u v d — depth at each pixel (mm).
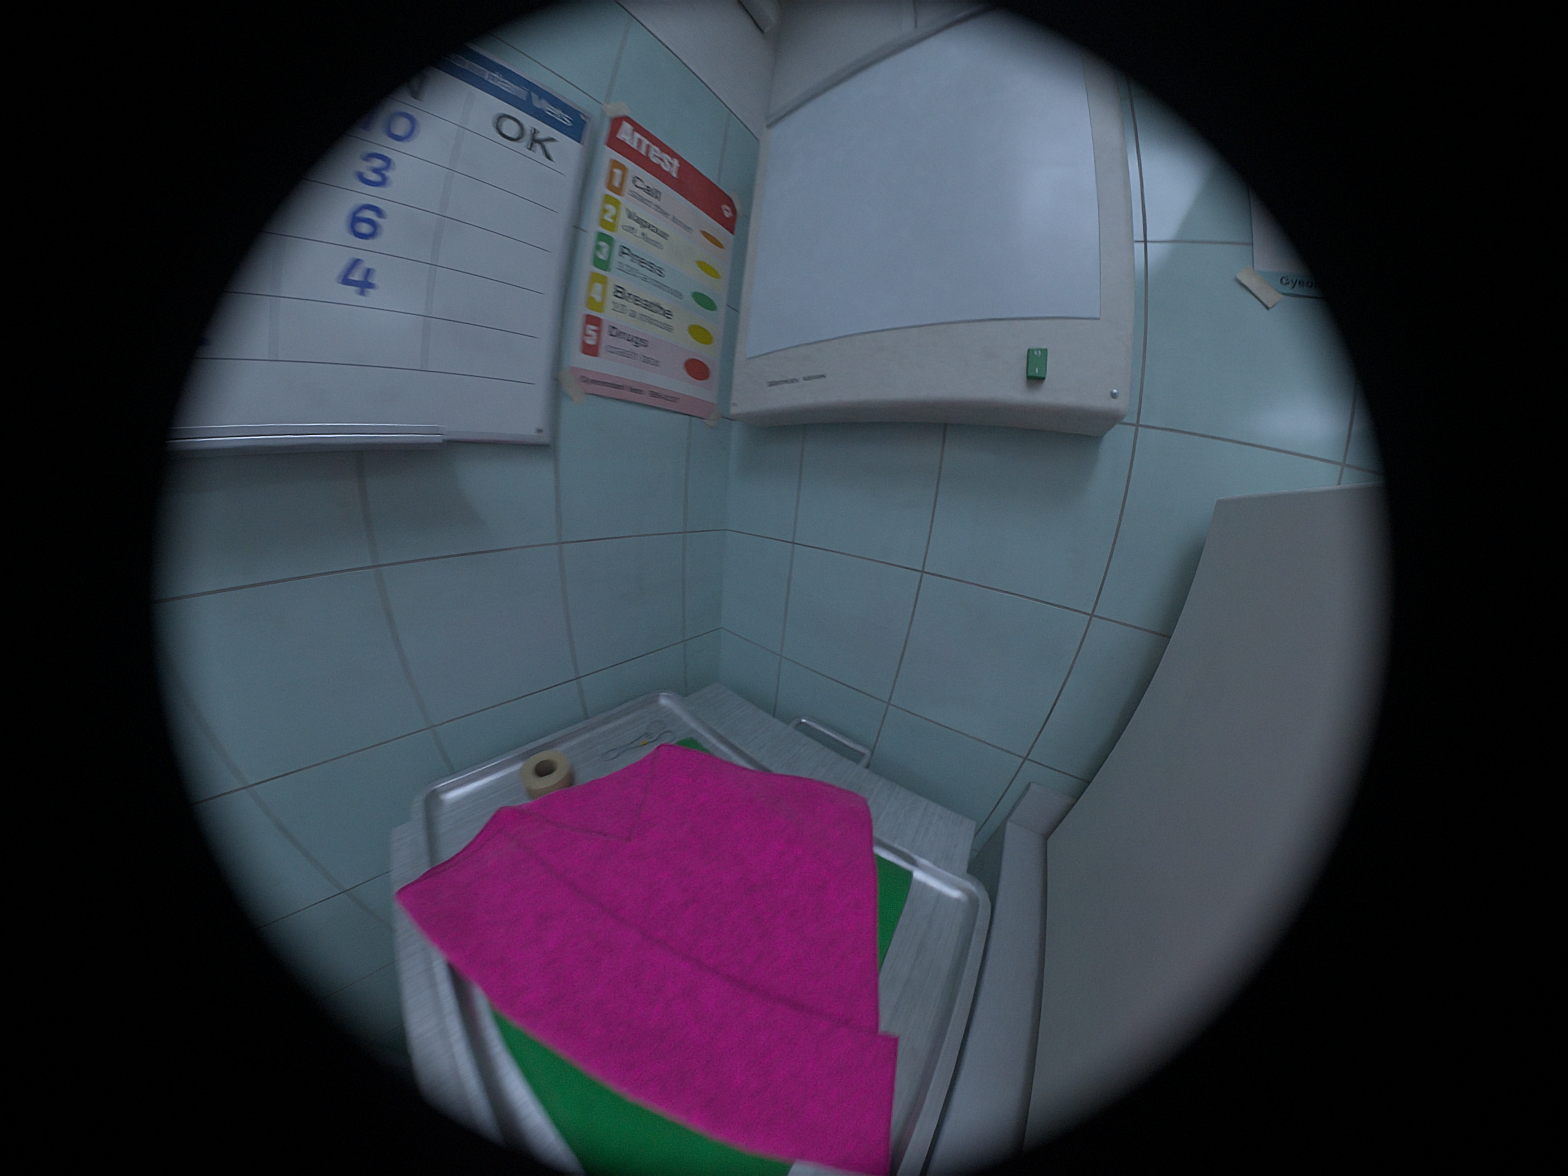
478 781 253
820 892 207
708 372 444
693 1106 69
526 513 309
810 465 440
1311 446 95
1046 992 125
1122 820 164
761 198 307
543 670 364
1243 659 103
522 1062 72
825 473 427
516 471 287
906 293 243
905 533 373
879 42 177
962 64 118
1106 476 223
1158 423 181
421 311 160
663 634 518
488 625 299
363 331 132
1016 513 288
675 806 282
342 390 136
